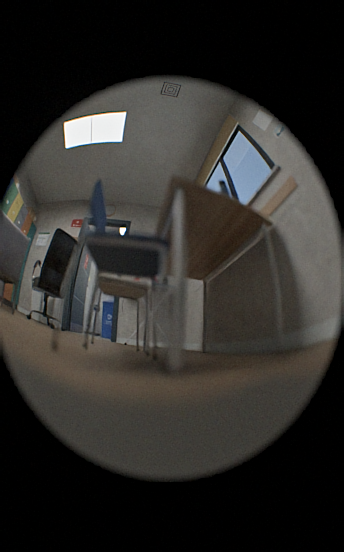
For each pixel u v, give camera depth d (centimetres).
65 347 54.7
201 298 194.7
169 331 265.7
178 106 122.0
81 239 58.0
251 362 53.0
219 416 13.3
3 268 62.7
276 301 68.0
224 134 128.0
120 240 60.9
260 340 84.7
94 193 65.2
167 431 10.8
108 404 15.4
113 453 5.5
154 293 93.6
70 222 275.1
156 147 199.7
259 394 16.7
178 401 20.5
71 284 246.5
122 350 115.6
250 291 106.3
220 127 145.6
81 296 303.8
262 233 84.7
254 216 79.1
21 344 22.8
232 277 133.4
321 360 16.0
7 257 67.6
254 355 73.4
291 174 54.6
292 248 65.5
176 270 56.3
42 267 137.7
